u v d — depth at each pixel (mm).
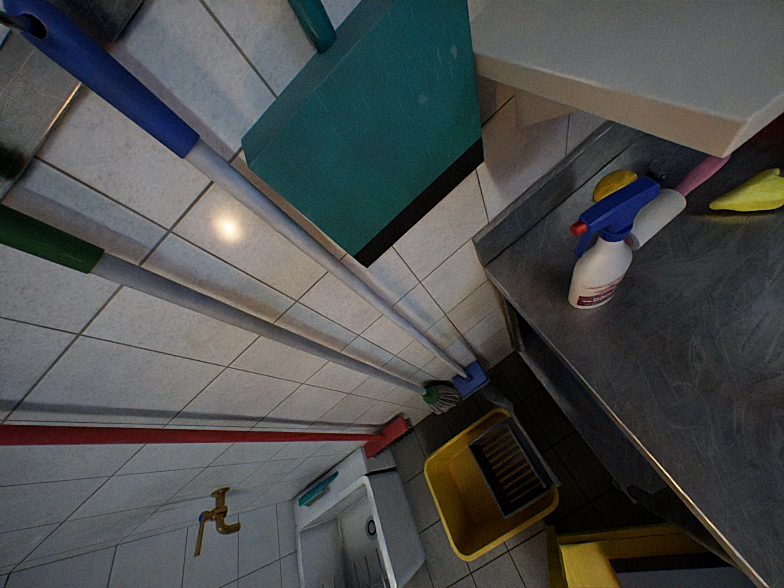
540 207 563
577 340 467
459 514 1028
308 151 239
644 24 171
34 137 207
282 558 1127
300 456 966
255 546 1068
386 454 1376
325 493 1207
